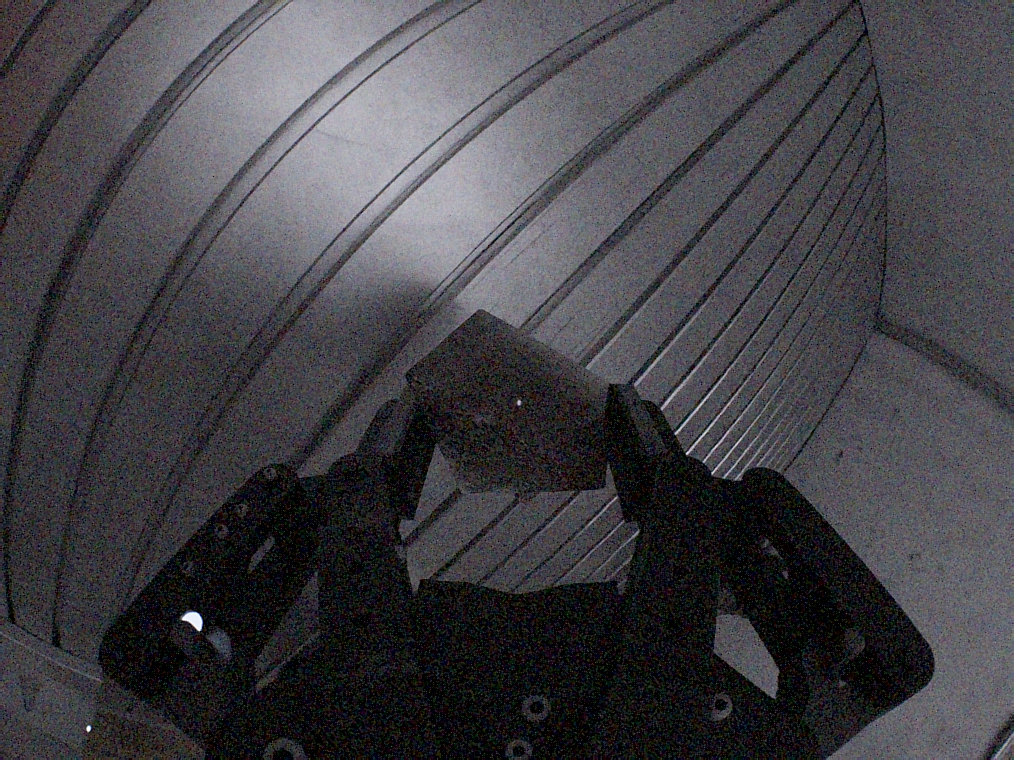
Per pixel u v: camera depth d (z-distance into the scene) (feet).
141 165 0.306
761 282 1.015
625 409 0.327
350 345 0.564
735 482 0.254
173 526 0.528
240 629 0.174
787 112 0.755
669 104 0.605
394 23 0.371
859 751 0.855
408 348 0.612
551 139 0.552
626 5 0.471
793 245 1.019
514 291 0.652
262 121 0.365
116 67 0.217
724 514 0.227
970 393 1.390
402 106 0.438
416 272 0.562
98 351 0.364
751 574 0.228
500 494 0.872
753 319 1.066
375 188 0.478
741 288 0.963
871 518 1.624
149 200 0.333
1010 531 0.833
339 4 0.326
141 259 0.358
